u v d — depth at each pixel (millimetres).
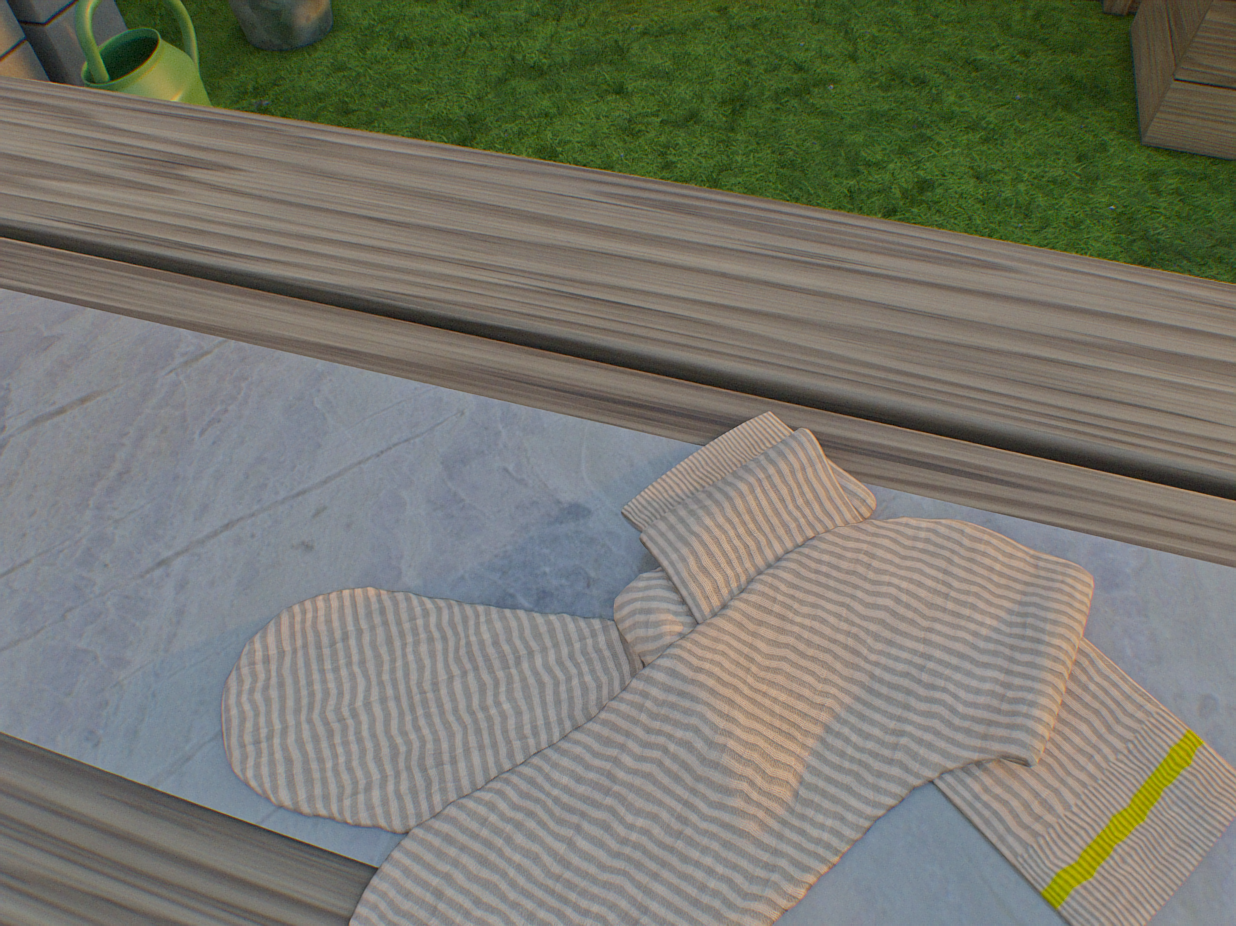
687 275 445
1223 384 398
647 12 2083
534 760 296
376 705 312
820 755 293
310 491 371
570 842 280
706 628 306
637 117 1828
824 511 346
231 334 429
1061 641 306
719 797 277
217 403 401
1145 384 398
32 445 389
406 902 275
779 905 272
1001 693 298
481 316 431
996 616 316
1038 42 1983
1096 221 1613
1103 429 384
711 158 1741
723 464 371
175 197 492
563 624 329
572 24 2057
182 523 363
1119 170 1702
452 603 335
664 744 286
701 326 424
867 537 336
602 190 487
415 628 329
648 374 409
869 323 423
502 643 325
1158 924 269
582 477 373
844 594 320
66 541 359
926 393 397
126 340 426
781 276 444
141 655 329
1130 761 295
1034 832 282
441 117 1821
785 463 351
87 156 517
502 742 303
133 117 540
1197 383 398
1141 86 1824
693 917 269
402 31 2055
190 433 391
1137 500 363
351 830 291
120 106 548
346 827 291
